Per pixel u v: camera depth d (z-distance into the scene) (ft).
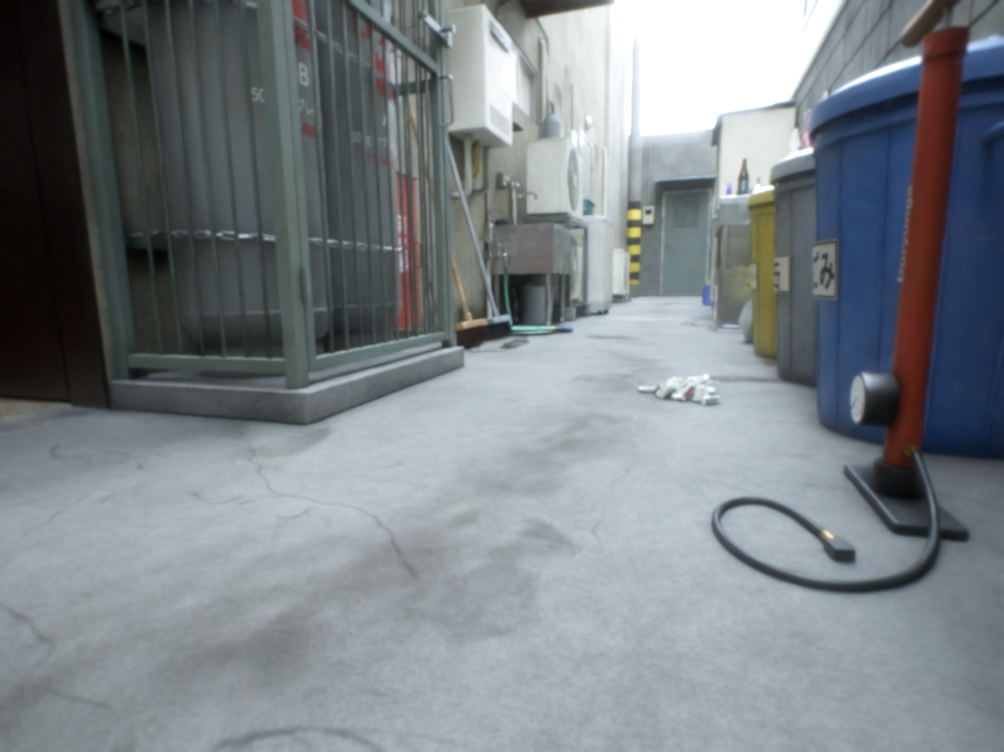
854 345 3.173
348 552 1.966
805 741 1.128
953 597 1.627
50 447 3.361
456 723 1.190
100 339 4.291
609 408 4.157
